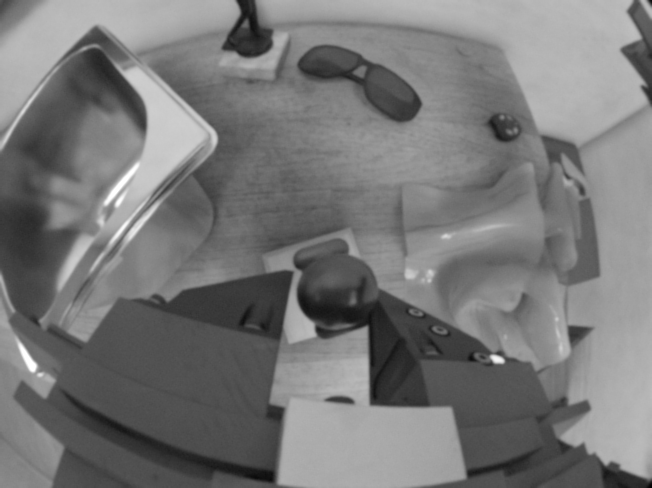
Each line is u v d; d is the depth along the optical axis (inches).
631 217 18.14
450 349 2.97
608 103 14.82
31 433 36.01
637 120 13.65
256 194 11.41
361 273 2.87
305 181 11.54
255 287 3.81
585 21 7.33
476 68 12.89
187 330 2.29
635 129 14.52
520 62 14.45
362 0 11.40
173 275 10.86
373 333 4.31
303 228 11.28
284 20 12.78
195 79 12.14
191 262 10.96
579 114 18.79
